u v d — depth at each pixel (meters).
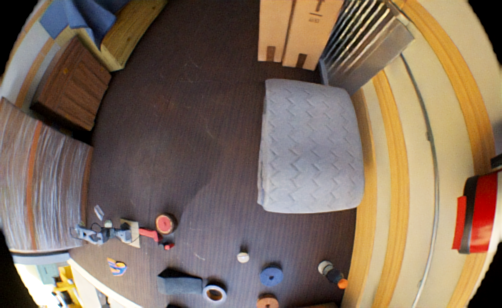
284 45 0.816
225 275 0.623
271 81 0.603
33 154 0.259
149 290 0.572
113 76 0.917
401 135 0.424
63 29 0.288
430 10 0.138
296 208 0.487
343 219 0.686
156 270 0.611
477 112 0.095
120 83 0.891
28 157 0.223
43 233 0.249
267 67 0.891
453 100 0.185
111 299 0.508
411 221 0.338
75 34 0.398
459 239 0.076
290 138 0.521
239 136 0.784
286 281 0.615
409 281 0.242
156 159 0.755
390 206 0.464
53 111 0.410
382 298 0.310
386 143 0.529
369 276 0.457
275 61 0.897
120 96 0.860
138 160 0.753
